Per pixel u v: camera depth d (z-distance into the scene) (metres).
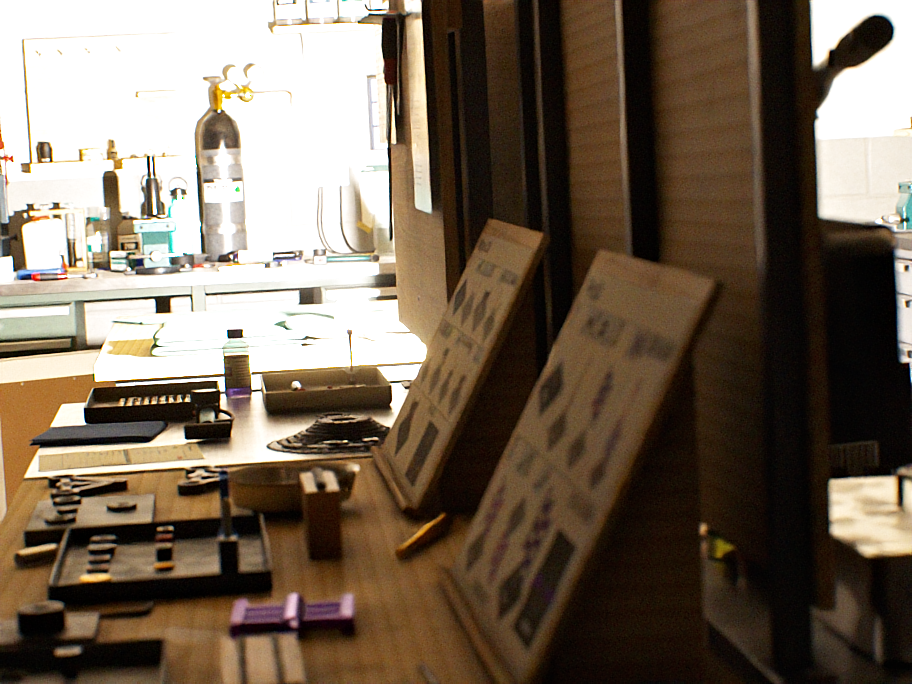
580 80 2.431
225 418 3.071
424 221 3.041
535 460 1.849
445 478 2.354
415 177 2.997
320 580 2.034
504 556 1.800
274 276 6.809
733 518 1.829
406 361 4.610
